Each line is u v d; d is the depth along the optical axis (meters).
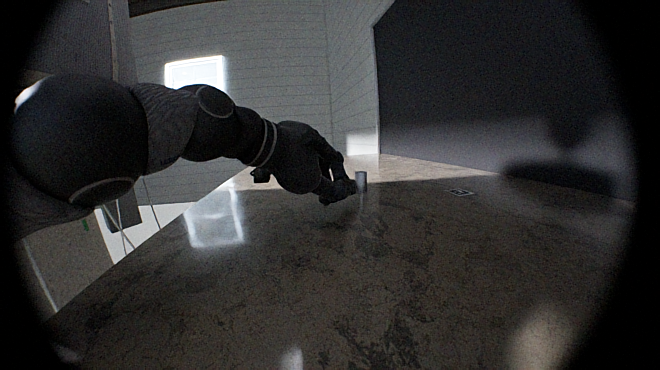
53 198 0.057
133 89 0.100
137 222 1.751
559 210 0.209
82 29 0.204
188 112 0.121
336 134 2.630
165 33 2.085
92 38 0.230
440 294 0.124
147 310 0.110
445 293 0.124
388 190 0.418
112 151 0.077
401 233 0.227
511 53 0.385
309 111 2.705
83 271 0.331
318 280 0.157
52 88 0.051
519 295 0.101
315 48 2.540
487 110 0.507
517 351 0.065
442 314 0.106
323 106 2.726
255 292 0.143
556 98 0.299
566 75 0.264
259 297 0.138
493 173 0.502
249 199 0.410
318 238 0.232
